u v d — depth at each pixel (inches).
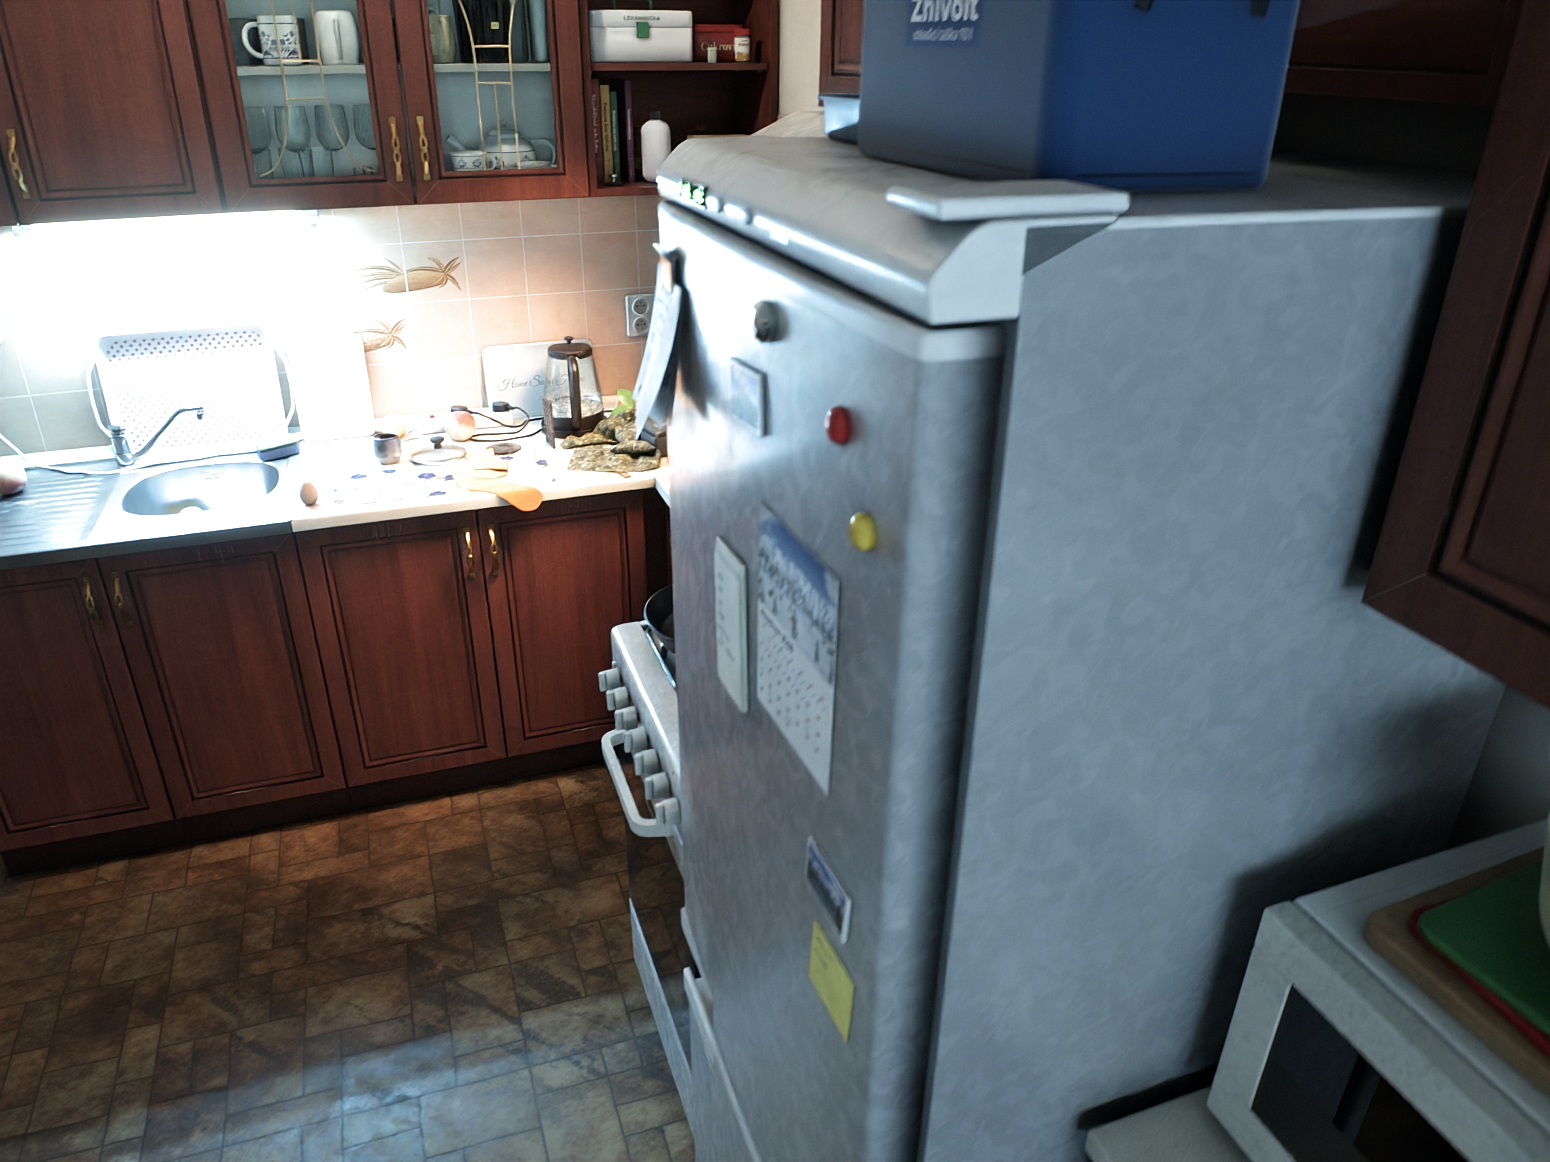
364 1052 83.19
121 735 96.47
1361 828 37.70
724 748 44.06
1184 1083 41.11
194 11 83.56
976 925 32.69
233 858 102.91
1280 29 27.00
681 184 39.47
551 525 102.11
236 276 103.55
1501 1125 27.27
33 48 81.19
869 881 31.60
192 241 100.98
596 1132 77.28
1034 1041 36.41
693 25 102.64
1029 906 33.17
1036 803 31.24
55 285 98.61
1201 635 30.59
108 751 96.76
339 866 102.15
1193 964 37.72
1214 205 26.15
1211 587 29.89
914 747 28.65
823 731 32.59
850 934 33.68
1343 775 35.93
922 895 31.27
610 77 107.13
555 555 103.57
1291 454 28.78
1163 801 33.21
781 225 30.76
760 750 39.06
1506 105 24.66
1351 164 36.85
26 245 96.47
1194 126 27.32
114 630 92.18
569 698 110.90
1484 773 42.47
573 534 103.27
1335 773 35.72
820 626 31.44
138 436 105.72
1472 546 27.54
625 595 107.98
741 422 34.85
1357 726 35.02
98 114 84.47
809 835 35.54
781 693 35.59
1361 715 34.84
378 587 98.92
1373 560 30.29
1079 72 25.62
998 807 30.76
